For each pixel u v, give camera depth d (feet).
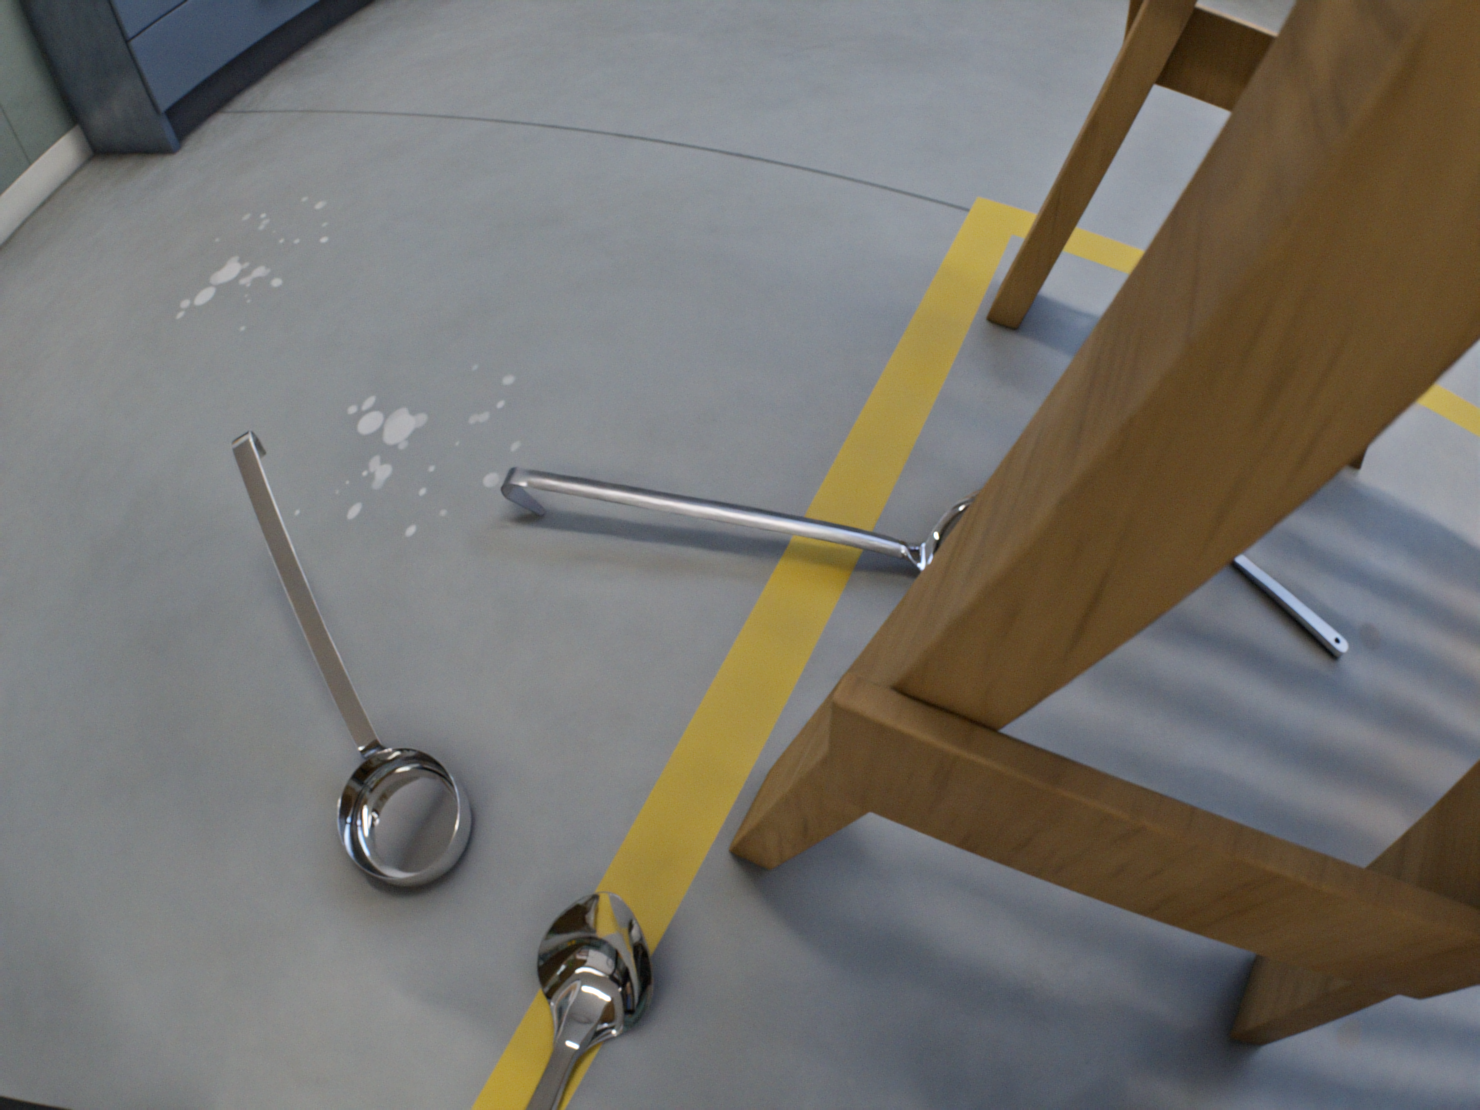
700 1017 1.501
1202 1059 1.343
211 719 1.882
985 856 0.845
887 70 3.298
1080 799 0.628
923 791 0.762
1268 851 0.582
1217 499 0.363
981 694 0.630
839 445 2.196
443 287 2.665
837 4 3.757
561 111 3.261
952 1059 1.420
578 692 1.883
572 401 2.336
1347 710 1.703
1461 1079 1.150
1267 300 0.269
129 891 1.629
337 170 3.231
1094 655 0.517
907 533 2.046
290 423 2.399
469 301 2.610
